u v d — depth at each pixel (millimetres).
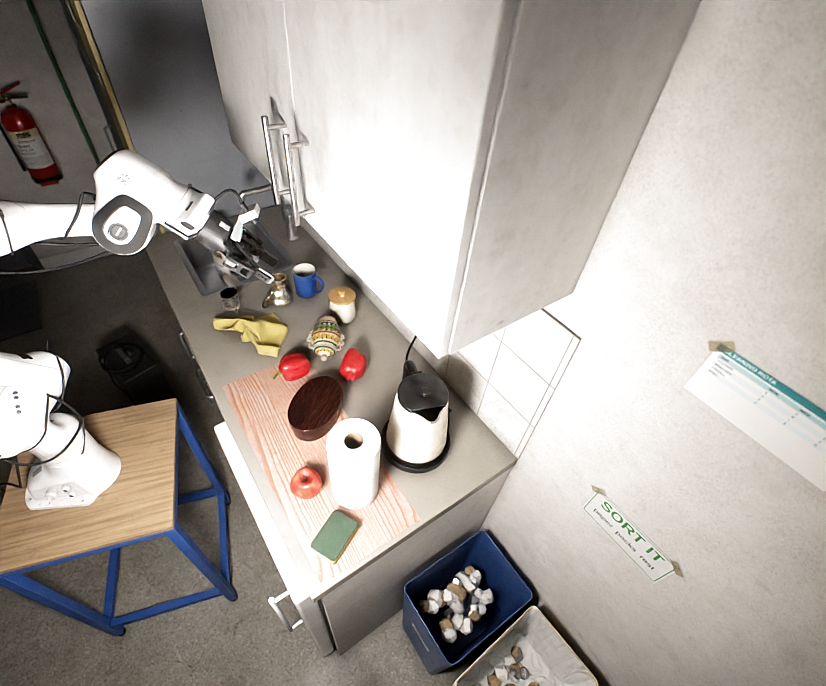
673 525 784
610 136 534
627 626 1012
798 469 569
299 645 1539
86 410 2147
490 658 1319
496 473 1090
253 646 1526
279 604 1625
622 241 660
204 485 1927
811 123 435
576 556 1079
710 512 709
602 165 565
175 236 1704
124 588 1620
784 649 685
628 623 1005
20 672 1416
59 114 2414
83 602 1578
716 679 836
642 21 436
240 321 1325
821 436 532
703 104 507
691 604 819
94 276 2861
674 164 558
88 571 1650
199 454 1548
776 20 427
